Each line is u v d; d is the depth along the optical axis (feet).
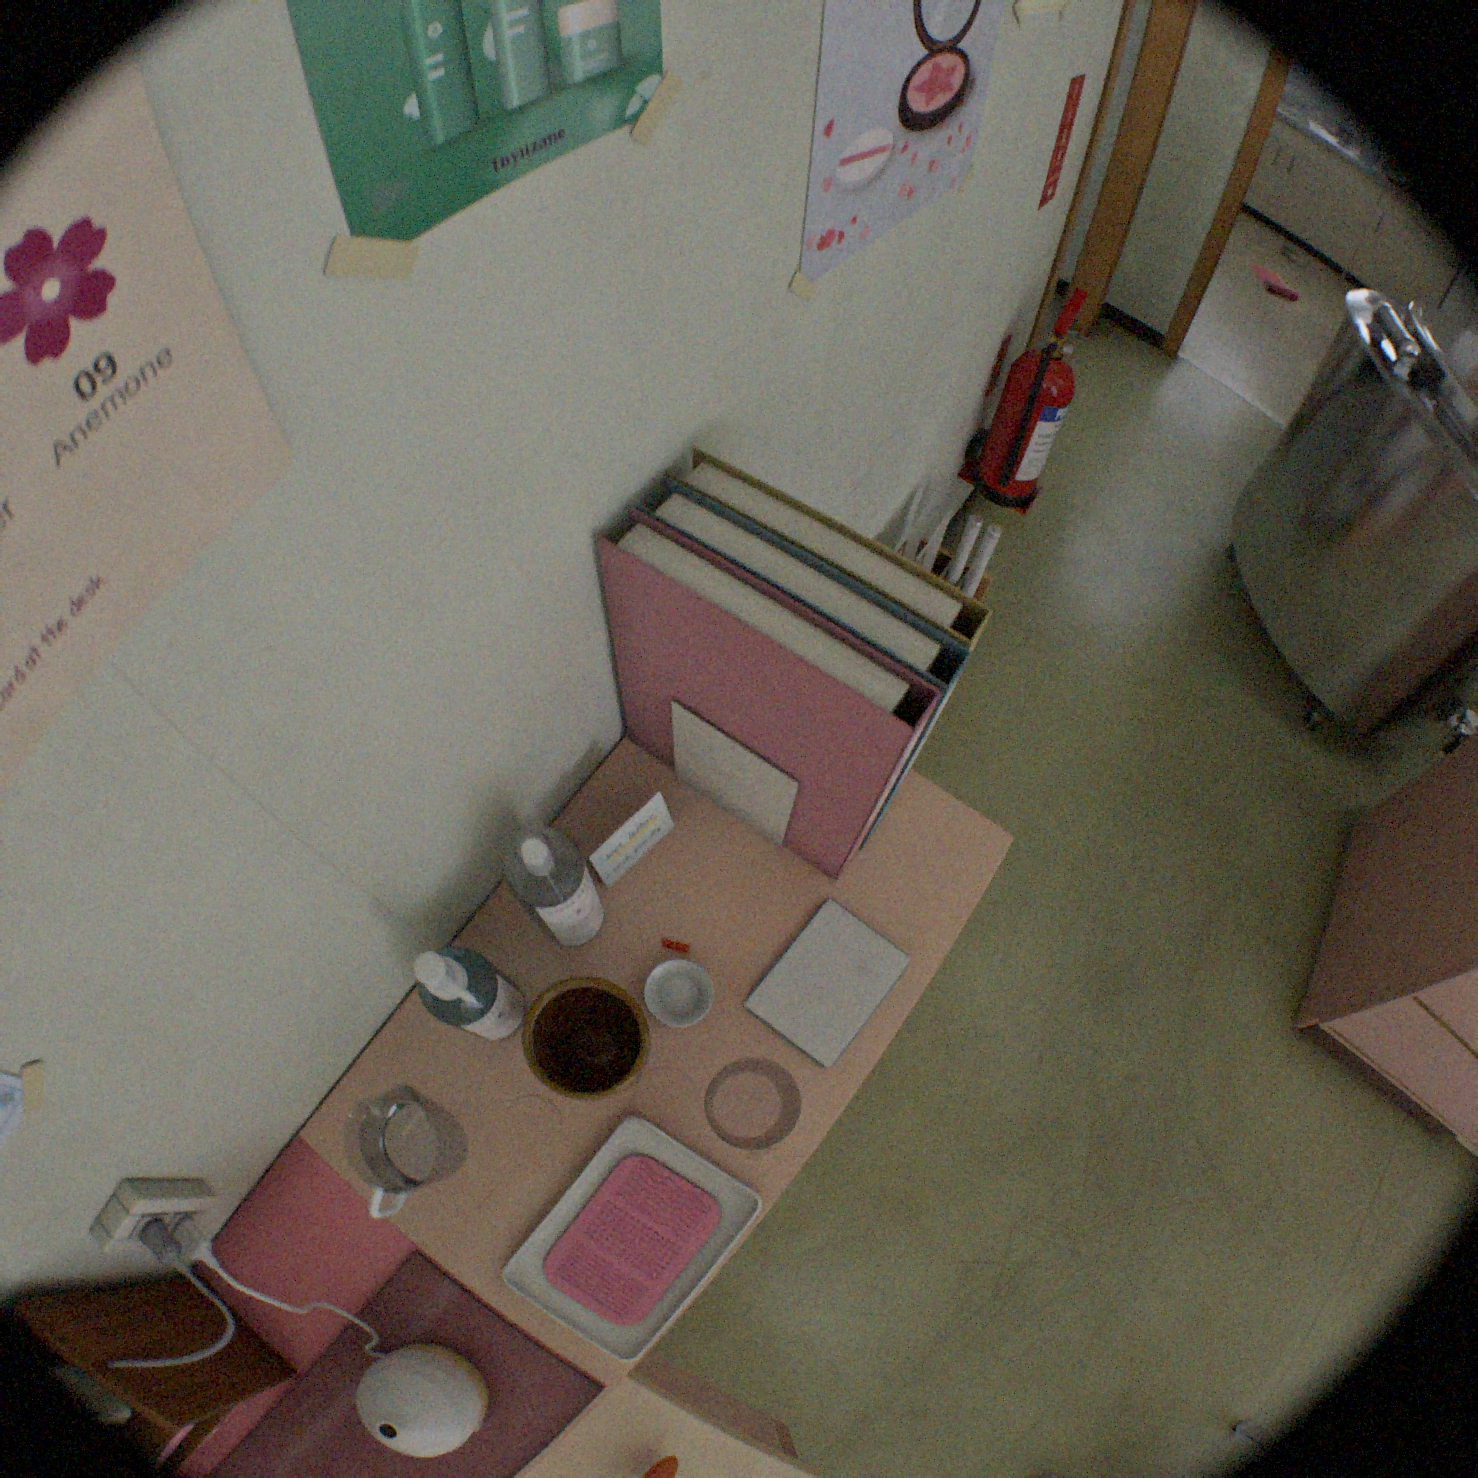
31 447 0.584
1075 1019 4.594
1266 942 4.744
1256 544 5.259
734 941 2.387
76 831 0.926
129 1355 1.165
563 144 0.971
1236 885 4.939
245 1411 1.609
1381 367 3.337
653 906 2.432
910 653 1.664
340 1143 2.085
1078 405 7.011
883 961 2.331
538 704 2.047
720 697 1.994
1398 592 3.900
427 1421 1.411
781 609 1.706
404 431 1.127
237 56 0.492
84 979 1.050
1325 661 4.802
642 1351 1.801
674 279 1.444
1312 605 4.721
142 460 0.733
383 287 0.913
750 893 2.451
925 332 2.925
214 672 1.054
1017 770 5.332
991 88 1.970
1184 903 4.898
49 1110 1.050
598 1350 1.839
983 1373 3.598
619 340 1.434
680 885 2.461
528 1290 1.902
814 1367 3.686
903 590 1.732
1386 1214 3.669
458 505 1.346
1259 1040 4.439
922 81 1.617
